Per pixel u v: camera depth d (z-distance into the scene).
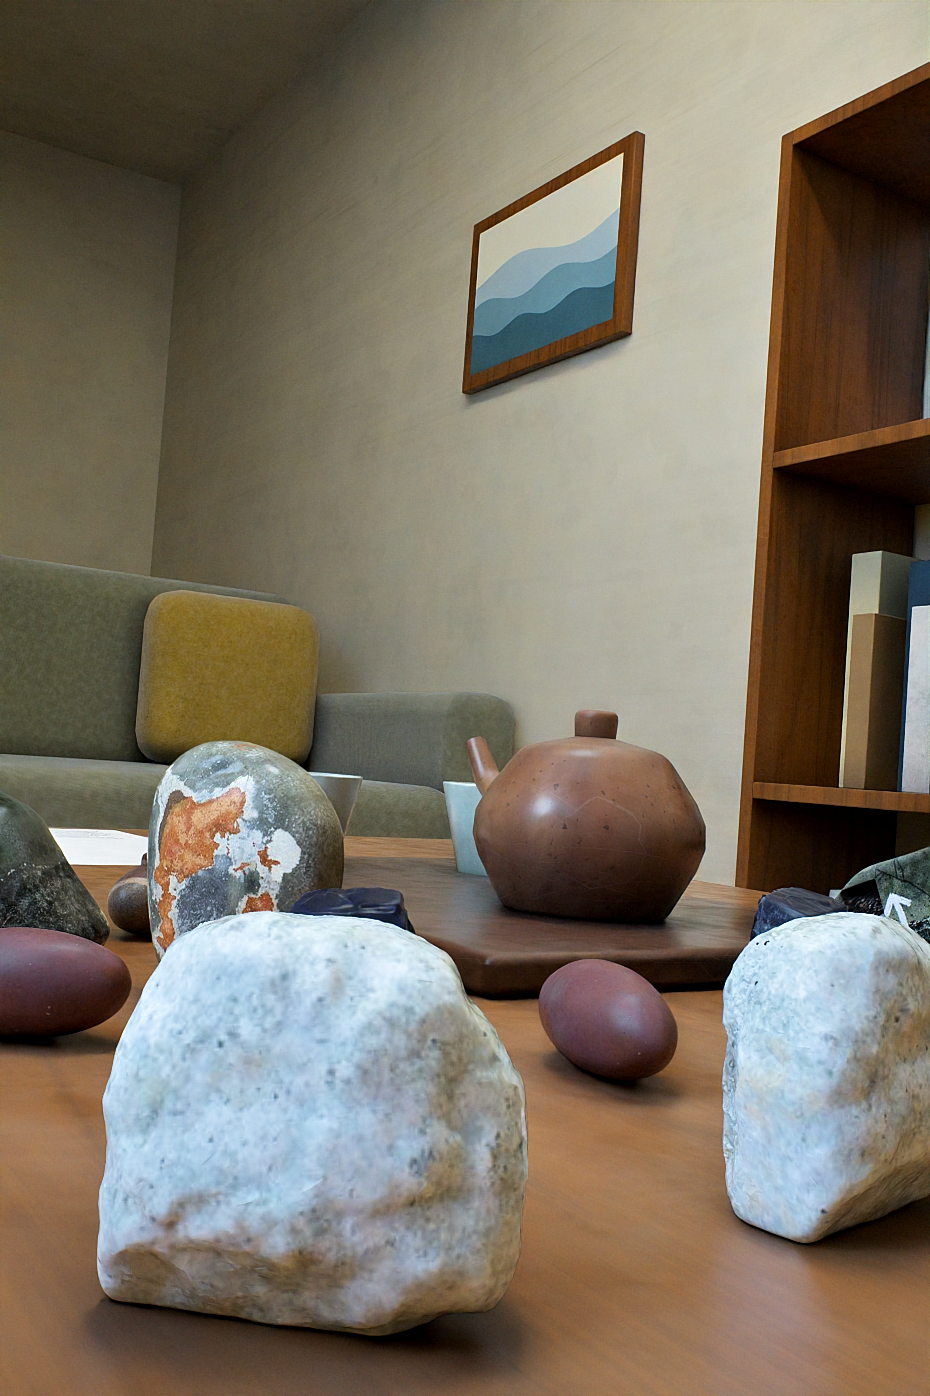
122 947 0.503
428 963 0.185
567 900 0.565
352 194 3.212
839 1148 0.227
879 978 0.236
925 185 1.615
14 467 4.067
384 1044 0.176
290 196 3.549
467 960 0.457
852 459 1.454
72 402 4.166
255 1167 0.174
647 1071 0.326
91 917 0.464
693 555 2.034
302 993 0.178
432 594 2.716
